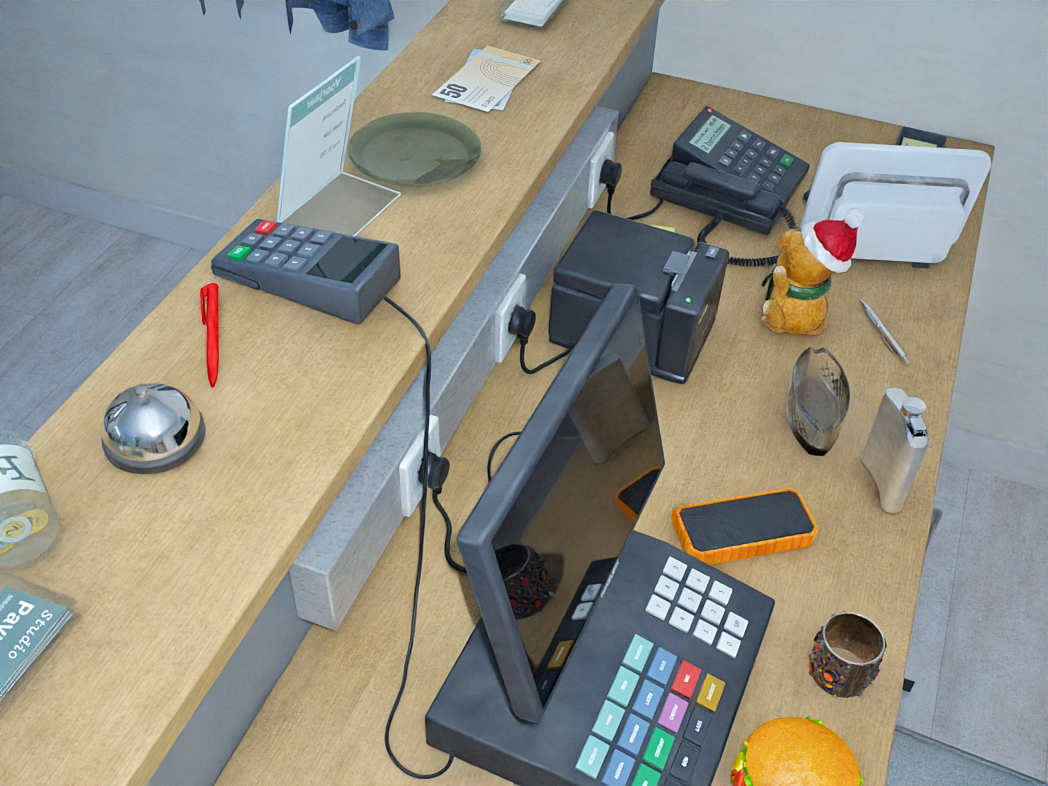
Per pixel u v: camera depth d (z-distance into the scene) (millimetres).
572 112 1369
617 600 1187
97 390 1018
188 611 857
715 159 1784
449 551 1294
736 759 1100
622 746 1078
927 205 1606
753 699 1177
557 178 1585
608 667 1130
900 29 1885
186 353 1055
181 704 805
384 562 1286
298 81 2423
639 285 1432
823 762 1038
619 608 1180
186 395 970
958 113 1943
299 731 1137
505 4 1560
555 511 940
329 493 955
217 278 1132
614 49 1480
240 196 2719
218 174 2697
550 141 1323
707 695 1133
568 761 1059
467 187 1254
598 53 1472
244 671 1095
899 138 1912
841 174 1625
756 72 2028
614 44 1490
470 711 1092
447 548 1295
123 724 790
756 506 1328
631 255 1474
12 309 2707
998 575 2238
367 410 1010
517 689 946
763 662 1208
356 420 1001
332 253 1100
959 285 1666
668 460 1407
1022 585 2223
